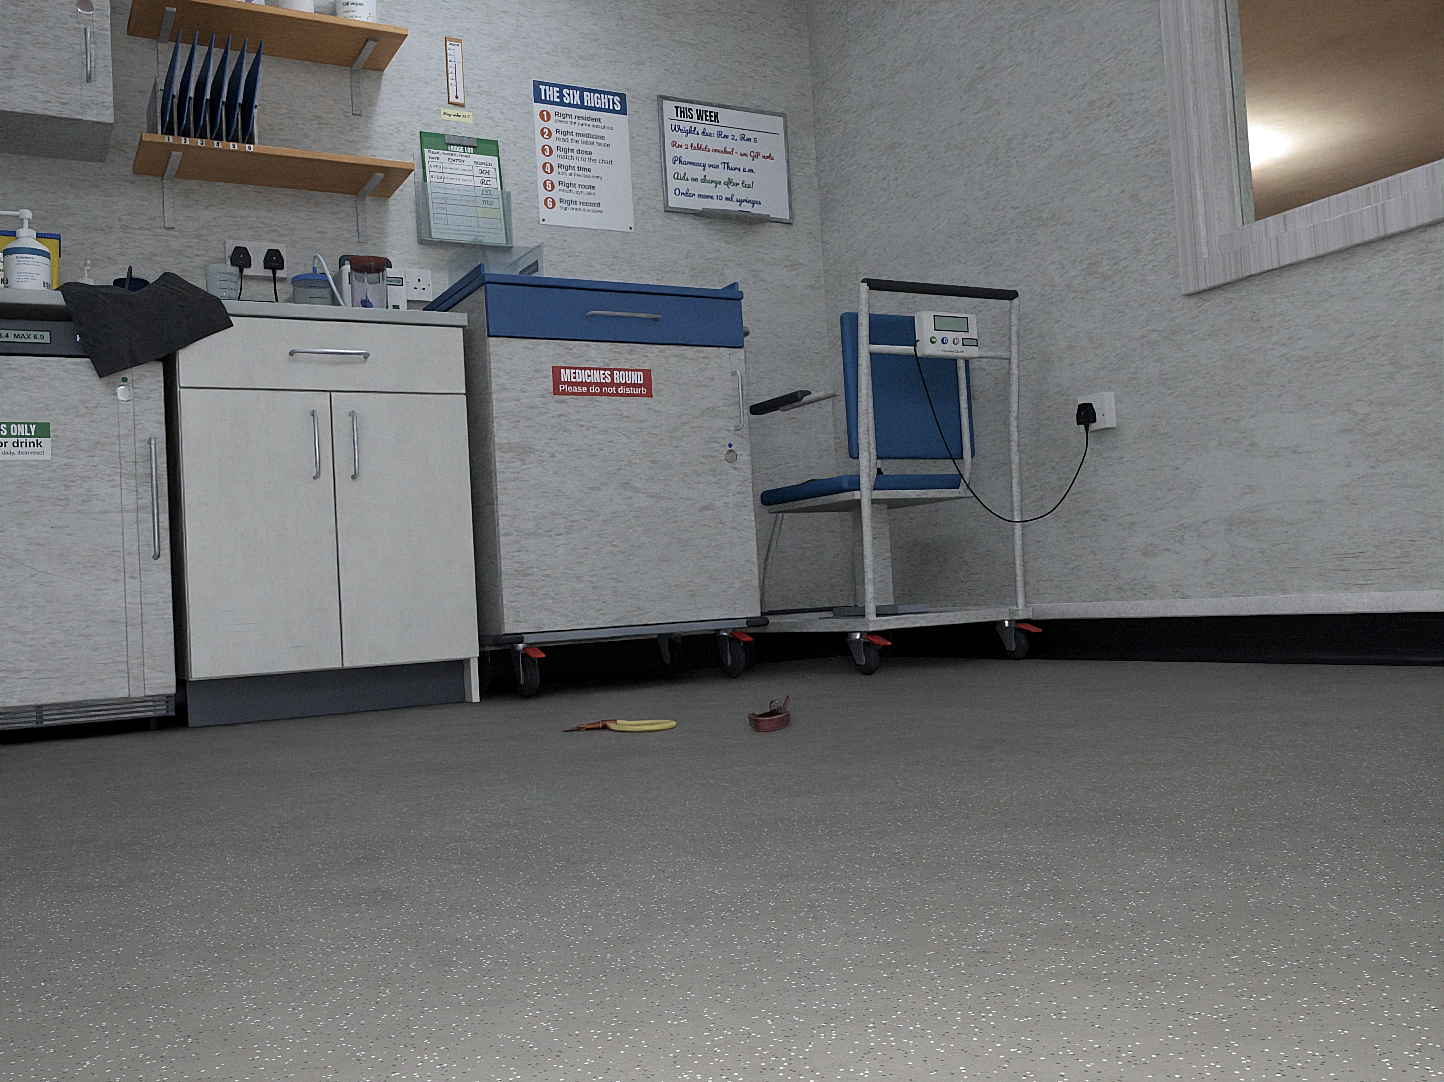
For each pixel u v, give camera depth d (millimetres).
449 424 2990
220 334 2762
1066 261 3262
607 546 3110
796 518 4100
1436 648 2446
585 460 3098
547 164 3770
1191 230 2895
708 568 3238
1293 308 2697
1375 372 2542
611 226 3856
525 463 3025
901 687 2680
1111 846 993
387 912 917
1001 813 1162
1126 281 3091
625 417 3156
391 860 1112
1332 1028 579
